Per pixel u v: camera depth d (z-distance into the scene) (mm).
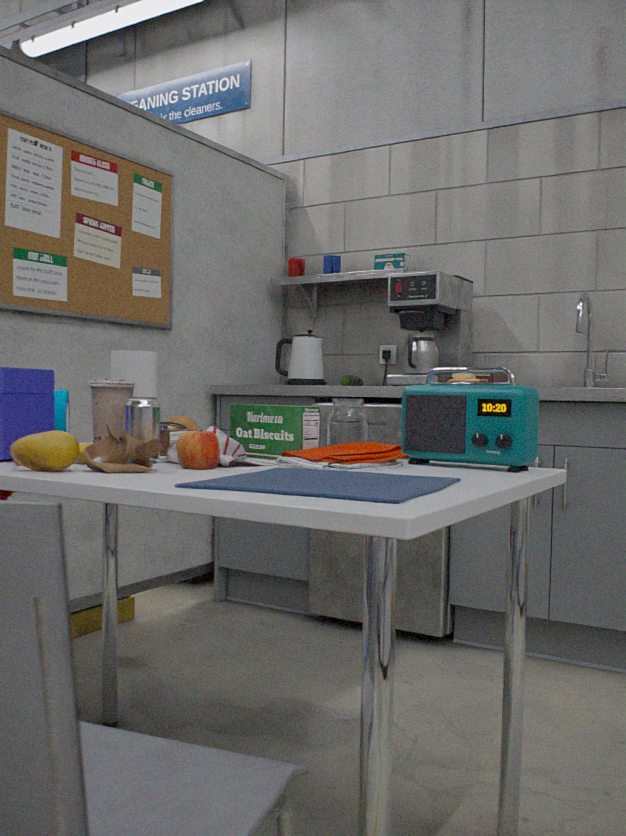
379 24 3420
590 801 1639
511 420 1354
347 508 894
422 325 2871
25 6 4668
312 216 3618
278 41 3702
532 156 3078
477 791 1682
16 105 2346
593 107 2947
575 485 2449
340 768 1782
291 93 3668
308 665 2474
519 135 3104
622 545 2377
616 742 1930
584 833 1514
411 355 2858
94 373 2660
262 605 3168
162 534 2982
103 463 1232
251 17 3783
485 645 2677
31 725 499
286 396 3038
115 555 1968
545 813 1590
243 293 3382
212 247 3189
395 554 918
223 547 3188
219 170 3211
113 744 923
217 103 3891
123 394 1476
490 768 1790
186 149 3029
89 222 2591
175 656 2533
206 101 3928
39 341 2456
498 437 1353
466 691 2270
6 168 2303
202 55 3947
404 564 2720
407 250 3370
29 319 2420
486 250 3190
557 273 3037
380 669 913
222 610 3091
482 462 1399
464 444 1411
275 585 3135
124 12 3710
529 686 2314
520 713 1421
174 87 4038
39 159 2405
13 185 2326
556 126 3026
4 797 508
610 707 2156
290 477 1186
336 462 1356
